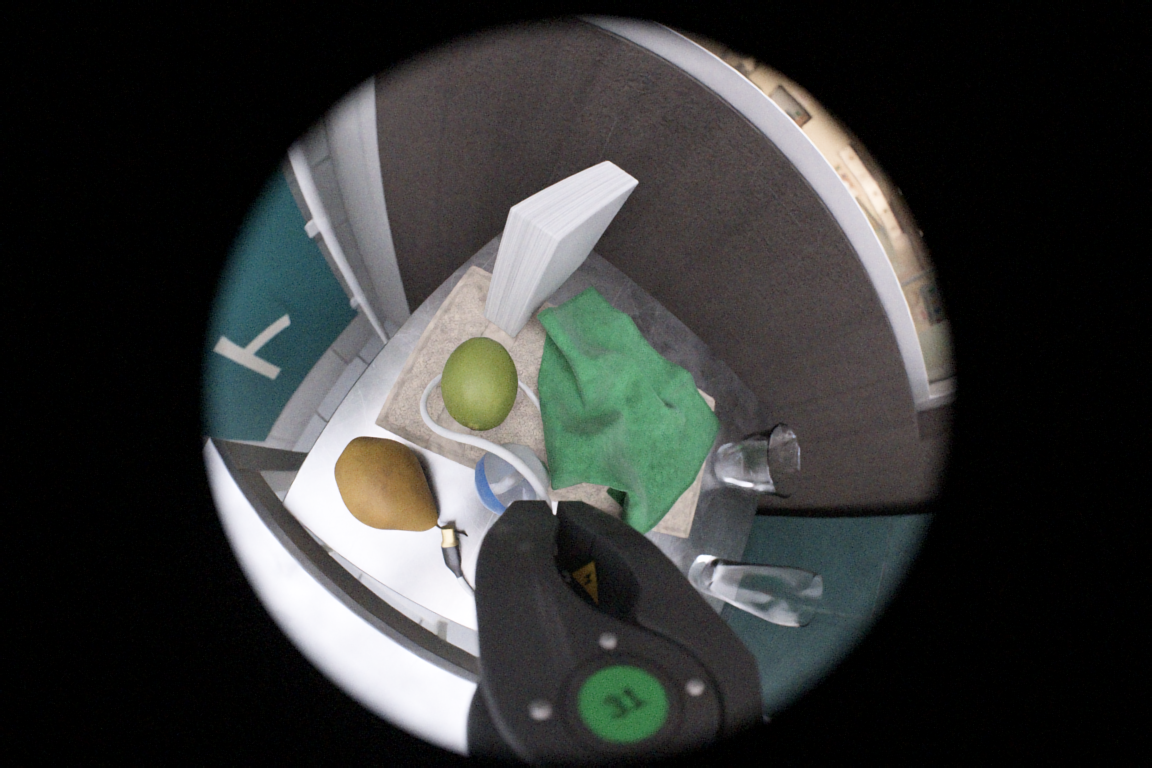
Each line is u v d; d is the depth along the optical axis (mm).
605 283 321
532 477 136
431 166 298
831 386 296
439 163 290
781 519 650
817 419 358
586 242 227
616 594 81
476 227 383
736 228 221
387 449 153
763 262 233
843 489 456
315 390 765
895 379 216
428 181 326
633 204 255
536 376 254
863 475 381
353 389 190
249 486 120
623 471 229
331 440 173
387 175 335
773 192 171
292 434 713
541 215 143
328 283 341
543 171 260
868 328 204
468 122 223
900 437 262
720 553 294
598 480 205
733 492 325
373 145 279
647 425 273
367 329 919
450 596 180
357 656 109
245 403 254
